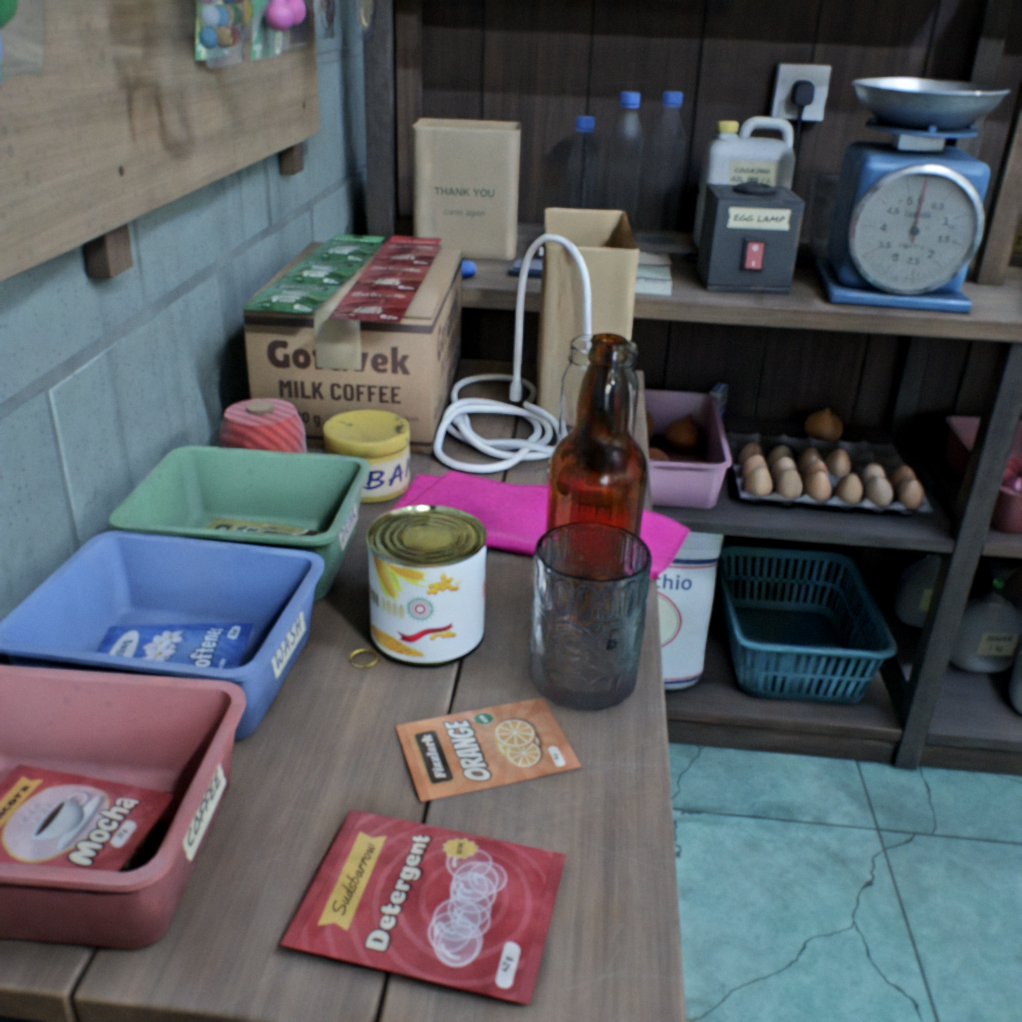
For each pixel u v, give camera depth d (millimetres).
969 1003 1307
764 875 1486
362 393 1002
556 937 510
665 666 1695
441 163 1471
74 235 702
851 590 2042
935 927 1413
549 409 1099
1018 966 1360
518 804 592
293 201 1296
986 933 1407
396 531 714
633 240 1069
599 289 1036
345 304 974
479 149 1460
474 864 535
